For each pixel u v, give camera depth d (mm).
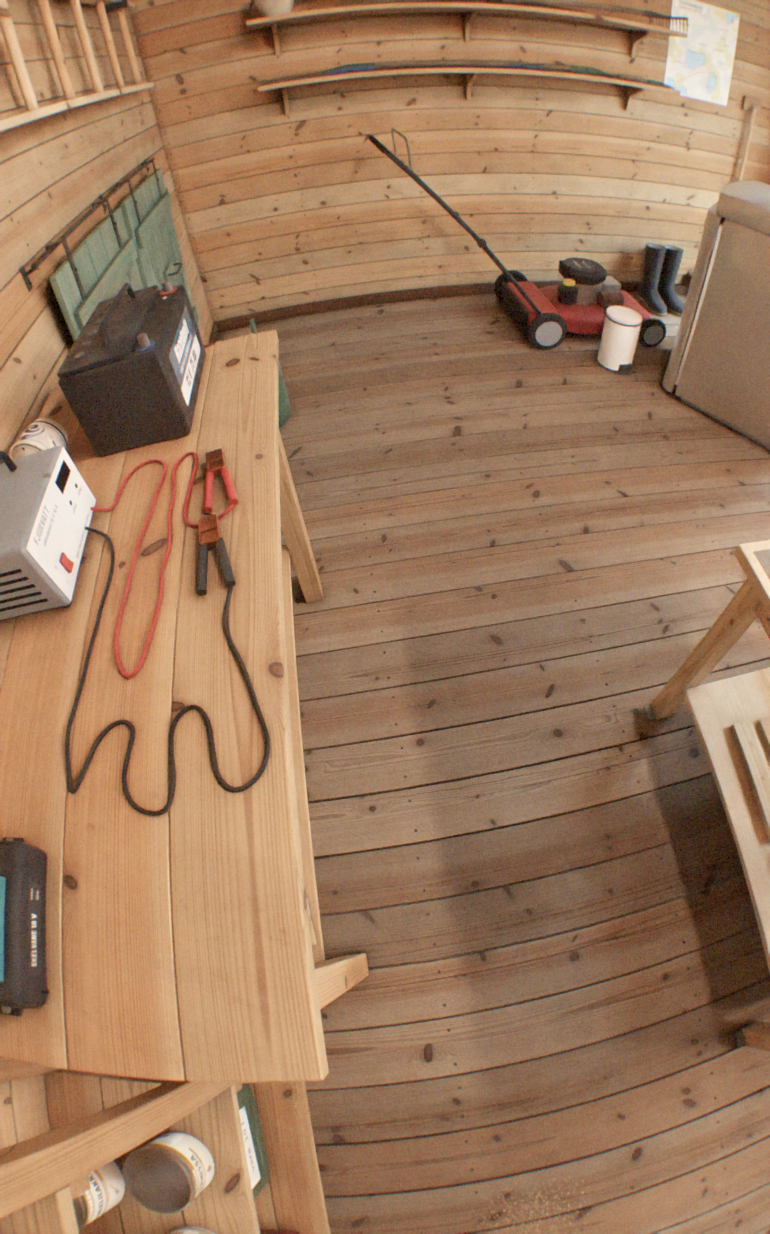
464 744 1396
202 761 534
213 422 843
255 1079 364
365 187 2169
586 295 2309
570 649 1518
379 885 1216
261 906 452
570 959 1077
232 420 840
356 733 1435
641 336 2321
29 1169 206
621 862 1188
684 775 1285
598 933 1102
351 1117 910
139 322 738
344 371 2367
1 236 766
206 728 554
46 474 617
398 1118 904
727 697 1186
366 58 1605
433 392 2223
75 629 637
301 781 1121
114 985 410
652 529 1736
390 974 1098
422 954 1119
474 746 1390
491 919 1151
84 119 1040
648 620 1548
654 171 2104
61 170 965
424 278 2648
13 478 623
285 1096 859
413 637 1582
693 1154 753
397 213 2309
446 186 2201
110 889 463
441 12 1420
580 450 1969
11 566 563
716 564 1640
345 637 1597
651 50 1517
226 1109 553
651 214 2331
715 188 2149
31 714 575
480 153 2053
